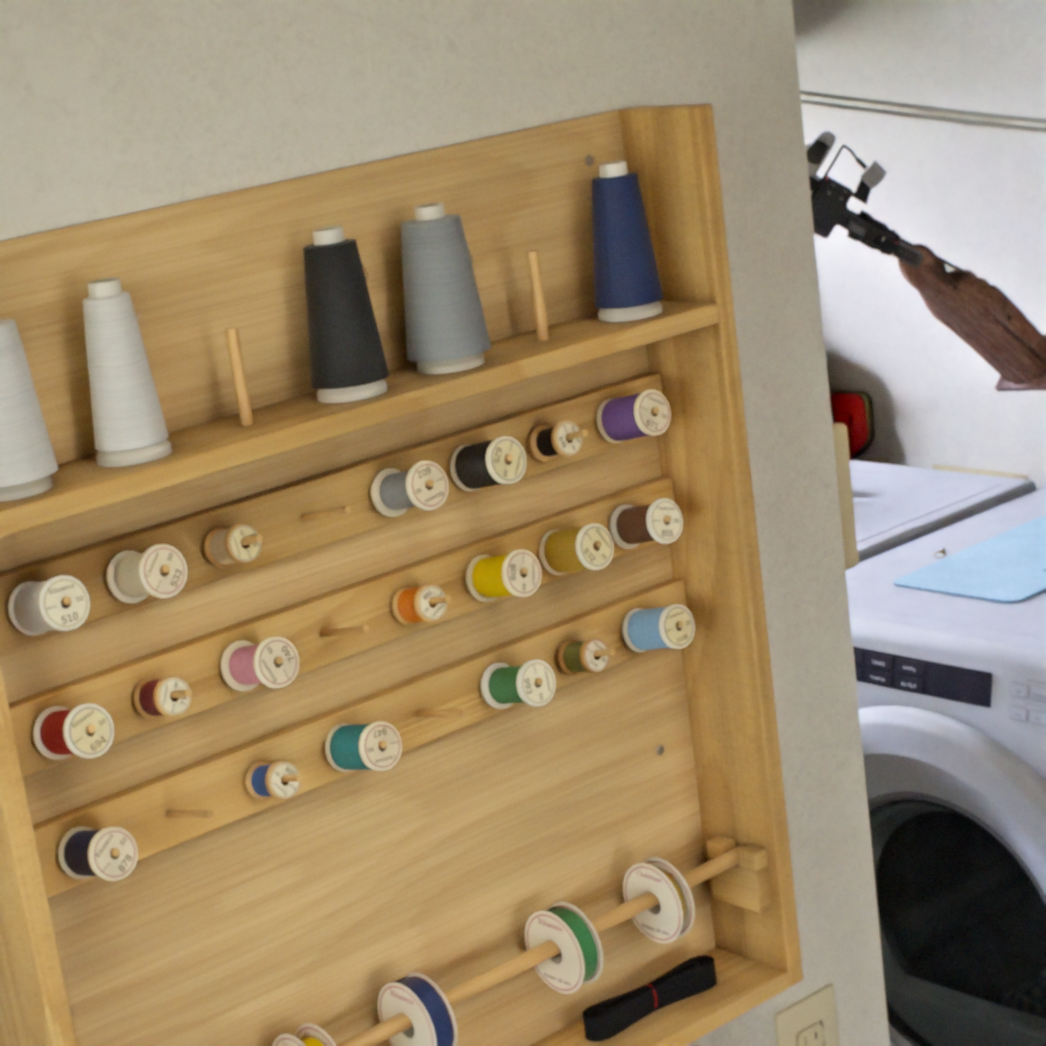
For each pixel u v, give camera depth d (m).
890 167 3.931
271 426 1.404
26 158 1.351
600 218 1.581
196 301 1.431
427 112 1.534
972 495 3.666
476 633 1.612
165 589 1.370
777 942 1.755
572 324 1.607
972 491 3.689
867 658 3.116
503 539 1.601
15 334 1.294
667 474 1.701
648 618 1.661
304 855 1.542
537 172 1.592
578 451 1.586
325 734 1.524
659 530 1.627
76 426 1.388
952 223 3.863
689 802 1.772
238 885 1.510
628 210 1.575
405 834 1.595
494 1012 1.671
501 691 1.587
